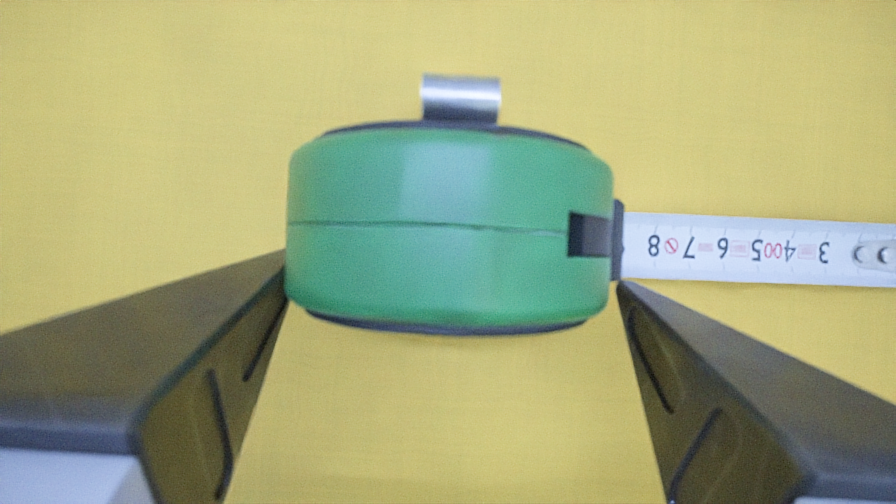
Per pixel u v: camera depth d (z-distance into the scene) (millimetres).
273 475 135
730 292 143
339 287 68
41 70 130
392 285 65
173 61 132
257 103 133
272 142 134
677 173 141
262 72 133
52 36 130
